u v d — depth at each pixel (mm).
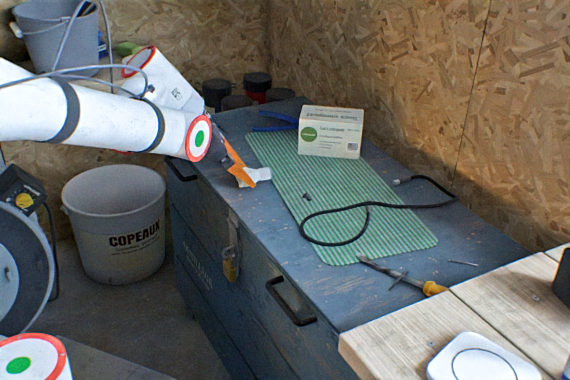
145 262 1854
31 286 1488
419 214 1199
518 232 1289
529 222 1257
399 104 1530
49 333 1691
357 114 1369
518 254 1098
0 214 1363
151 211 1778
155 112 915
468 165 1369
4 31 1661
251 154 1390
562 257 722
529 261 798
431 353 657
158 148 947
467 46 1288
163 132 923
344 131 1345
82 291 1836
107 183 1959
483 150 1318
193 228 1485
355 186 1279
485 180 1335
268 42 2066
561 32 1093
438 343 670
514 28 1176
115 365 1098
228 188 1262
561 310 722
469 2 1257
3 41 1671
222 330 1466
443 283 1024
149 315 1756
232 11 1952
